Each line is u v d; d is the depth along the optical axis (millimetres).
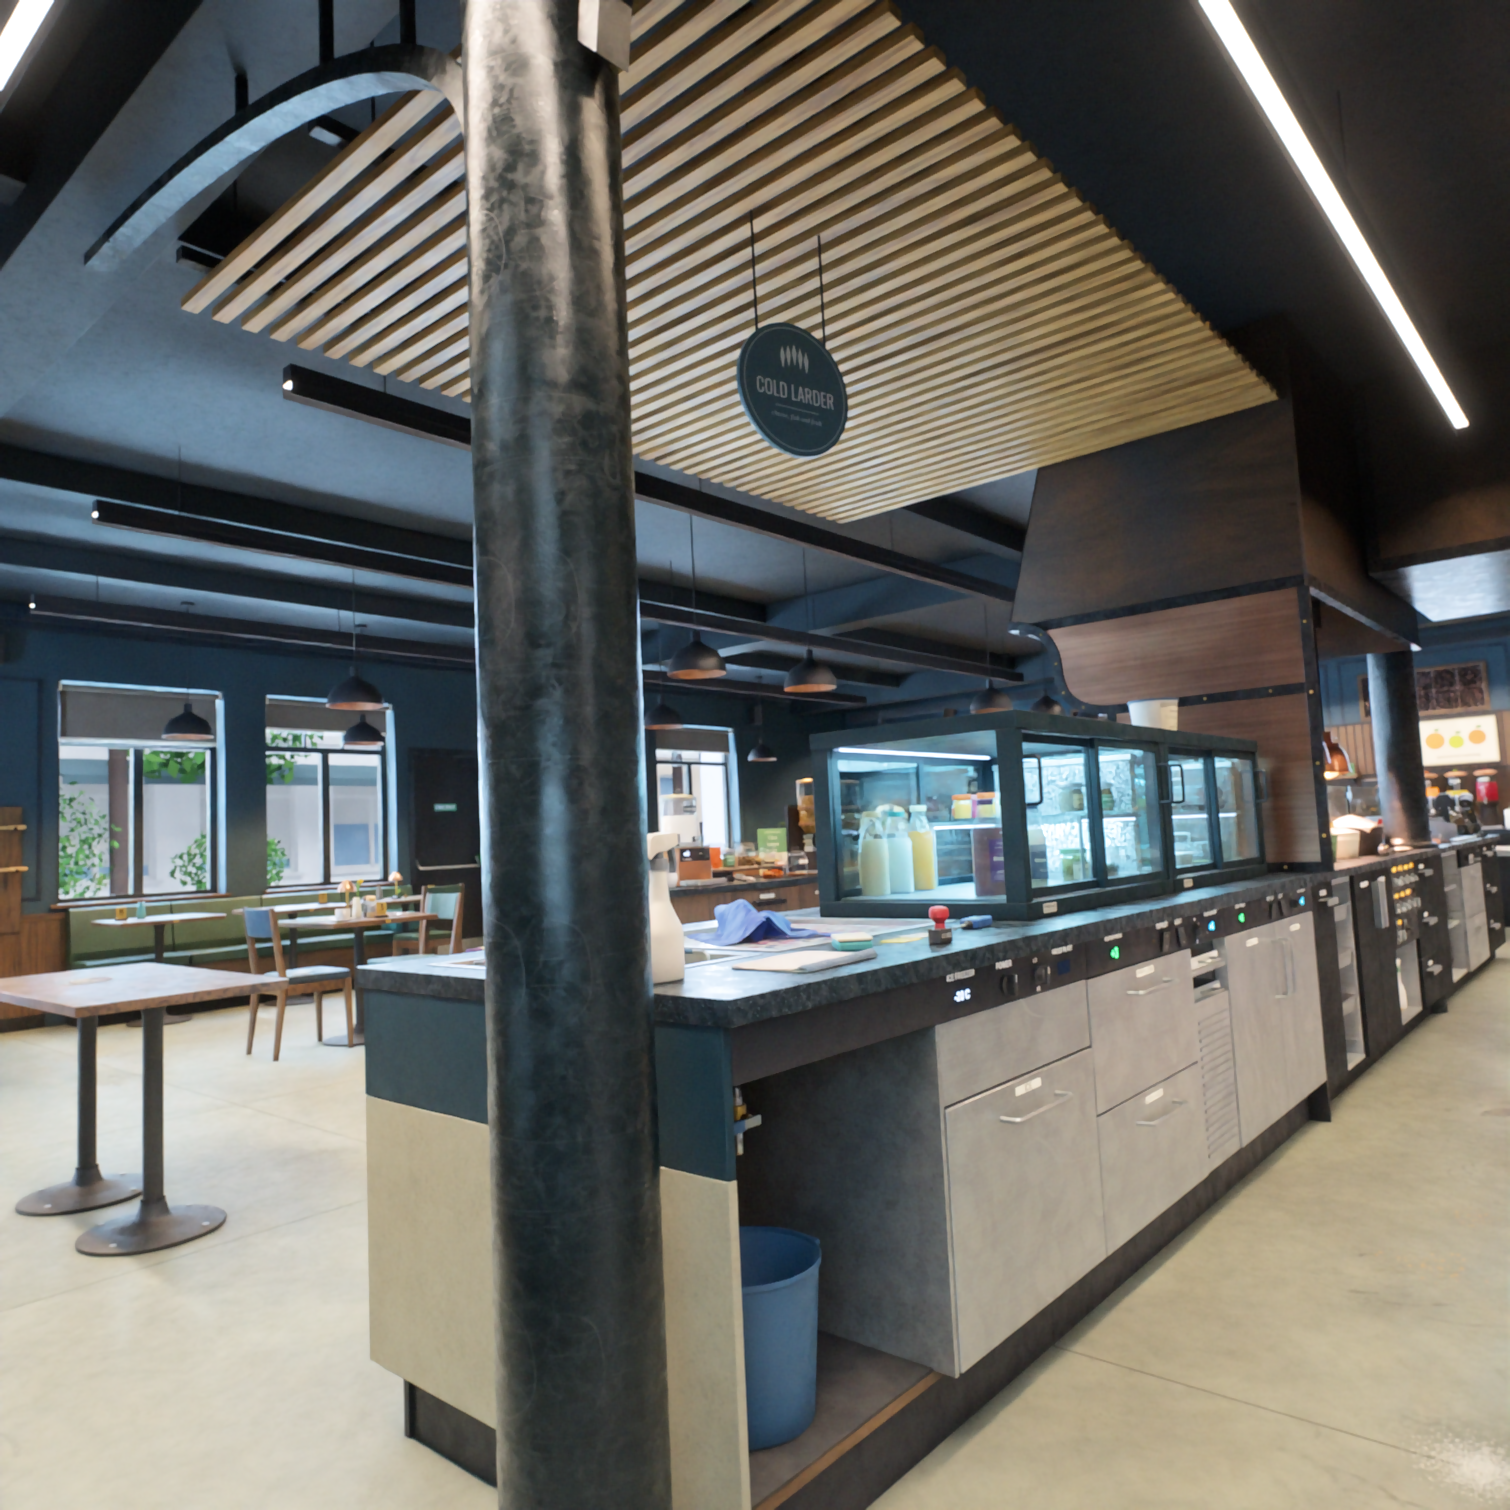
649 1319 1377
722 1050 1511
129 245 2730
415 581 7705
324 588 7730
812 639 8575
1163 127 3038
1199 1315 2410
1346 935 4447
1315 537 4252
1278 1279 2578
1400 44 2752
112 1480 1957
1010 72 2789
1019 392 3924
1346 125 3067
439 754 10341
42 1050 6703
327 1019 7447
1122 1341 2306
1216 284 3947
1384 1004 4673
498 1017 1383
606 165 1500
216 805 8874
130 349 4061
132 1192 3635
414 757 10346
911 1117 1968
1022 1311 2078
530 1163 1342
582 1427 1312
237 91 2256
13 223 2884
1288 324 4222
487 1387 1848
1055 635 4769
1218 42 2125
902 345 3493
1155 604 4498
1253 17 2134
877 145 2497
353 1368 2344
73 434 4828
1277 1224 2924
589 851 1378
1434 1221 2894
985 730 2625
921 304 3227
